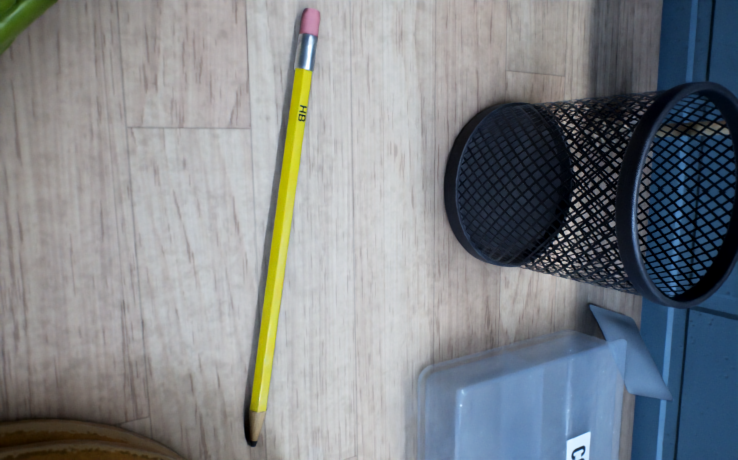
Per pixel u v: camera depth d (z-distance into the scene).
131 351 0.191
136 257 0.187
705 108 0.316
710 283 0.207
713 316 0.321
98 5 0.172
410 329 0.255
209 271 0.202
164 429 0.200
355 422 0.245
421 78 0.240
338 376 0.237
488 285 0.277
